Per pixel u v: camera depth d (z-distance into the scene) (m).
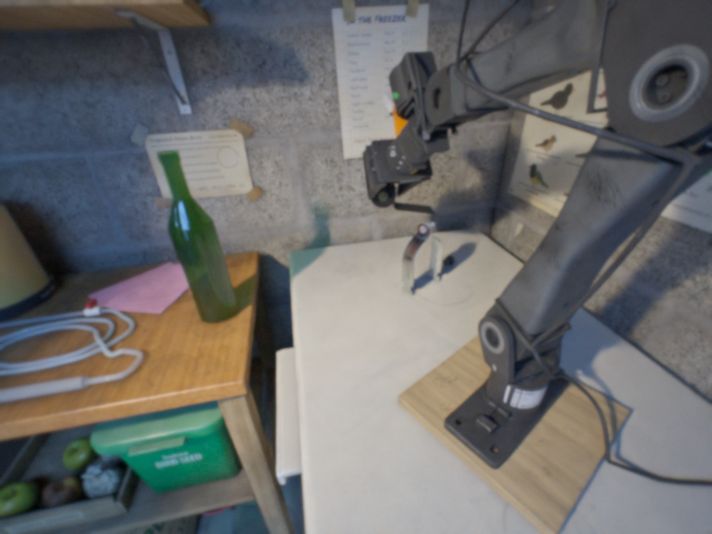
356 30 0.699
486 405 0.422
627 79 0.200
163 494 0.699
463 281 0.721
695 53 0.170
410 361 0.527
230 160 0.775
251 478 0.655
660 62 0.184
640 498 0.348
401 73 0.469
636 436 0.406
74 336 0.599
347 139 0.804
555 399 0.428
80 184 0.740
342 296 0.691
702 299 0.501
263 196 0.837
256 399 0.898
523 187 0.850
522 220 0.876
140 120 0.703
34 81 0.638
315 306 0.665
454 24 0.731
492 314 0.390
